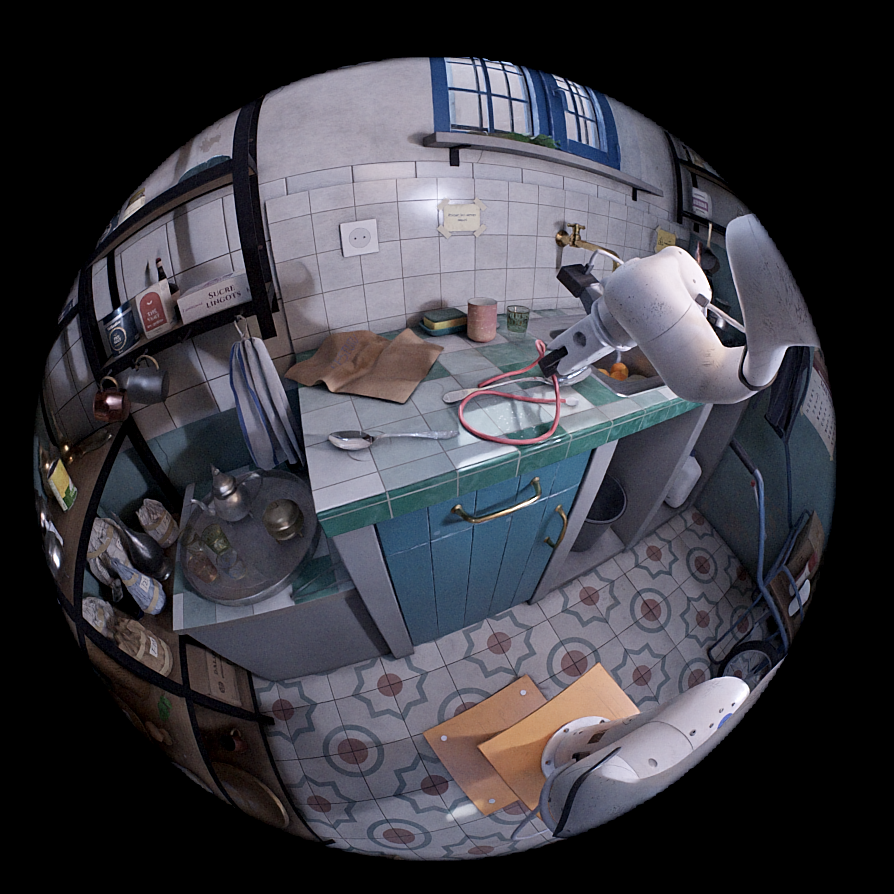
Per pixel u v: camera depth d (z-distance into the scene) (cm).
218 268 57.6
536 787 27.4
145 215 29.0
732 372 18.7
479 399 59.6
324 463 48.9
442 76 41.6
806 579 47.1
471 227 72.6
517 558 82.0
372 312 79.7
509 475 51.6
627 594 113.5
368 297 76.7
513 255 81.8
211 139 31.1
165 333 48.5
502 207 71.2
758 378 14.4
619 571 121.5
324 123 43.0
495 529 67.8
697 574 113.7
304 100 34.7
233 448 88.5
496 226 74.6
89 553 51.3
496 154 60.7
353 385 62.6
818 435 57.8
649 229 86.9
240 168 33.4
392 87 39.1
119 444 56.1
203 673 67.1
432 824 55.0
